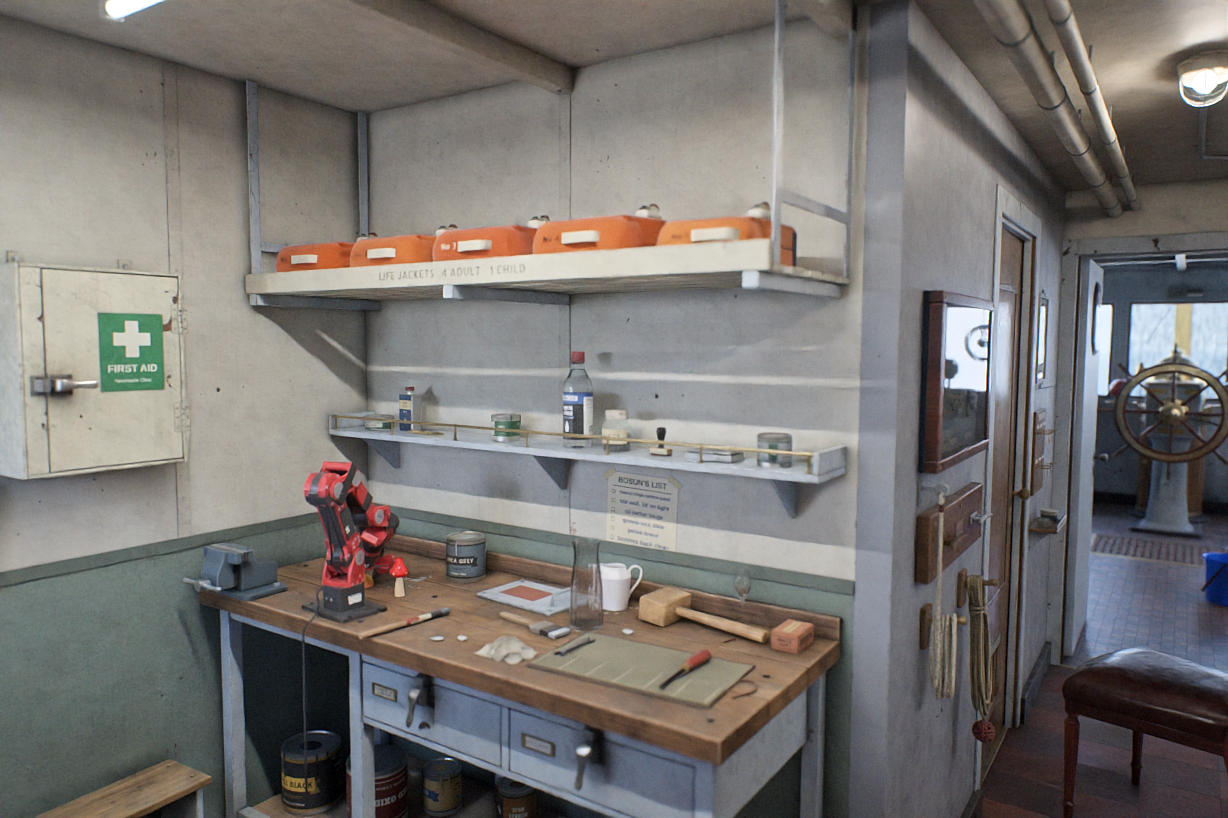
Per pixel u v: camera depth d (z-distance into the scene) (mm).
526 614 2069
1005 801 2880
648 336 2147
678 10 1833
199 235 2269
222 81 2302
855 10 1794
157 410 2047
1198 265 7704
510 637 1796
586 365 2260
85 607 2074
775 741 1765
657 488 2156
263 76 2305
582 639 1885
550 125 2281
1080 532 4266
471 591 2264
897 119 1775
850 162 1811
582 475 2288
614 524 2237
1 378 1851
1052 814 2802
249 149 2344
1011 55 1714
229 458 2369
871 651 1872
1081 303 4080
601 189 2201
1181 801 2886
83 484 2057
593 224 1760
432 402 2592
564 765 1664
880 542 1847
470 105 2436
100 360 1933
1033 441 3414
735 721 1488
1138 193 3813
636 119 2130
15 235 1915
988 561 2730
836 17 1711
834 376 1883
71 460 1893
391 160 2631
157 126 2164
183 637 2283
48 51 1953
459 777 2402
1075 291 3968
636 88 2124
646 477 2173
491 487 2476
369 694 1982
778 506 1976
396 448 2672
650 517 2173
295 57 2149
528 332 2365
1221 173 3544
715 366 2046
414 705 1831
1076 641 4356
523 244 1930
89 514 2072
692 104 2040
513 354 2400
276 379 2480
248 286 2348
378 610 2068
